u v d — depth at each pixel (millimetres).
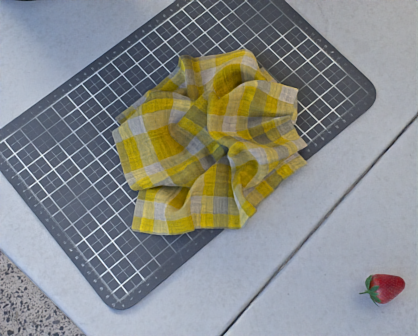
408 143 882
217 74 895
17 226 866
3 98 930
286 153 853
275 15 953
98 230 856
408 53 927
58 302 831
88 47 952
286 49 934
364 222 848
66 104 919
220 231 849
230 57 917
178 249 843
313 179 871
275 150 847
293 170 861
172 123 896
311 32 941
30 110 918
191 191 839
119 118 899
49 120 912
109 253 845
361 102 901
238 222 849
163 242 847
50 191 877
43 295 1578
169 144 872
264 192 863
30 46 956
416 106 899
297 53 931
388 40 935
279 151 849
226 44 941
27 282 1590
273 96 876
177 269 838
